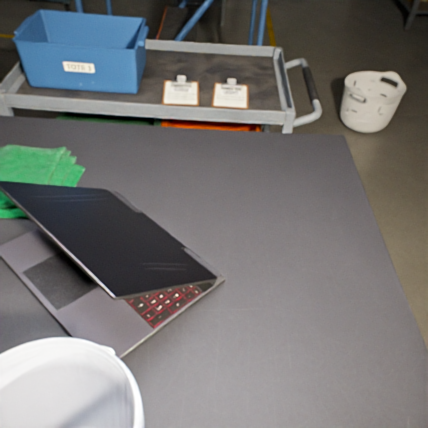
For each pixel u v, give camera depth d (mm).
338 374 732
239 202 1045
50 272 836
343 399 702
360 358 756
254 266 896
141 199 1035
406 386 725
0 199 953
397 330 802
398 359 759
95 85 1470
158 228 921
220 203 1039
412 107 3341
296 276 882
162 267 765
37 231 915
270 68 1701
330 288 864
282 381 717
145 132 1255
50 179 1034
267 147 1229
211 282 835
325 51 4075
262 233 969
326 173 1150
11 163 1058
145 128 1270
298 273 888
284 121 1405
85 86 1473
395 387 722
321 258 922
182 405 680
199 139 1243
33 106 1391
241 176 1123
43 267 845
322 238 967
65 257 866
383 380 730
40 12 1579
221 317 800
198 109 1381
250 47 1764
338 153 1222
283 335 779
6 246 880
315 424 671
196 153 1190
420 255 2201
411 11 4377
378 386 721
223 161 1169
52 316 786
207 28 4368
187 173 1121
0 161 1061
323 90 3502
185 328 779
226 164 1159
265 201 1053
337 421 676
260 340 769
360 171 2710
